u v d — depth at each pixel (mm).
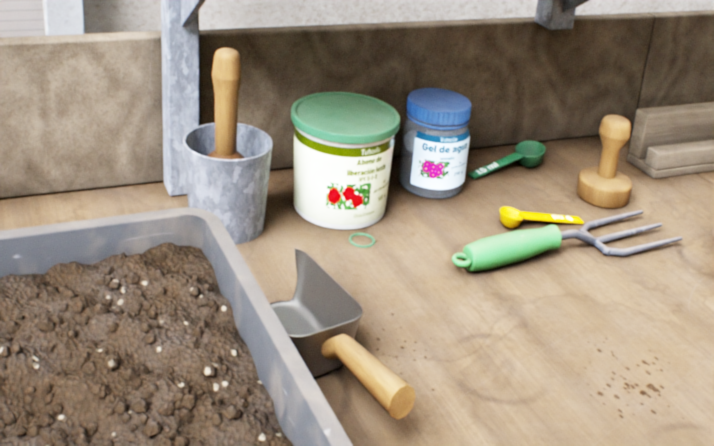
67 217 987
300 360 570
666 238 1074
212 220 719
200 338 633
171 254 716
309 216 1024
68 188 1034
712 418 783
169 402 579
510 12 1388
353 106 1046
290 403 560
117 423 569
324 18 1263
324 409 531
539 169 1217
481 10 1365
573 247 1033
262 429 566
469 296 921
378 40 1127
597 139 1332
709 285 985
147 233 714
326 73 1115
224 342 630
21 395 591
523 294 934
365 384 701
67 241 688
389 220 1049
